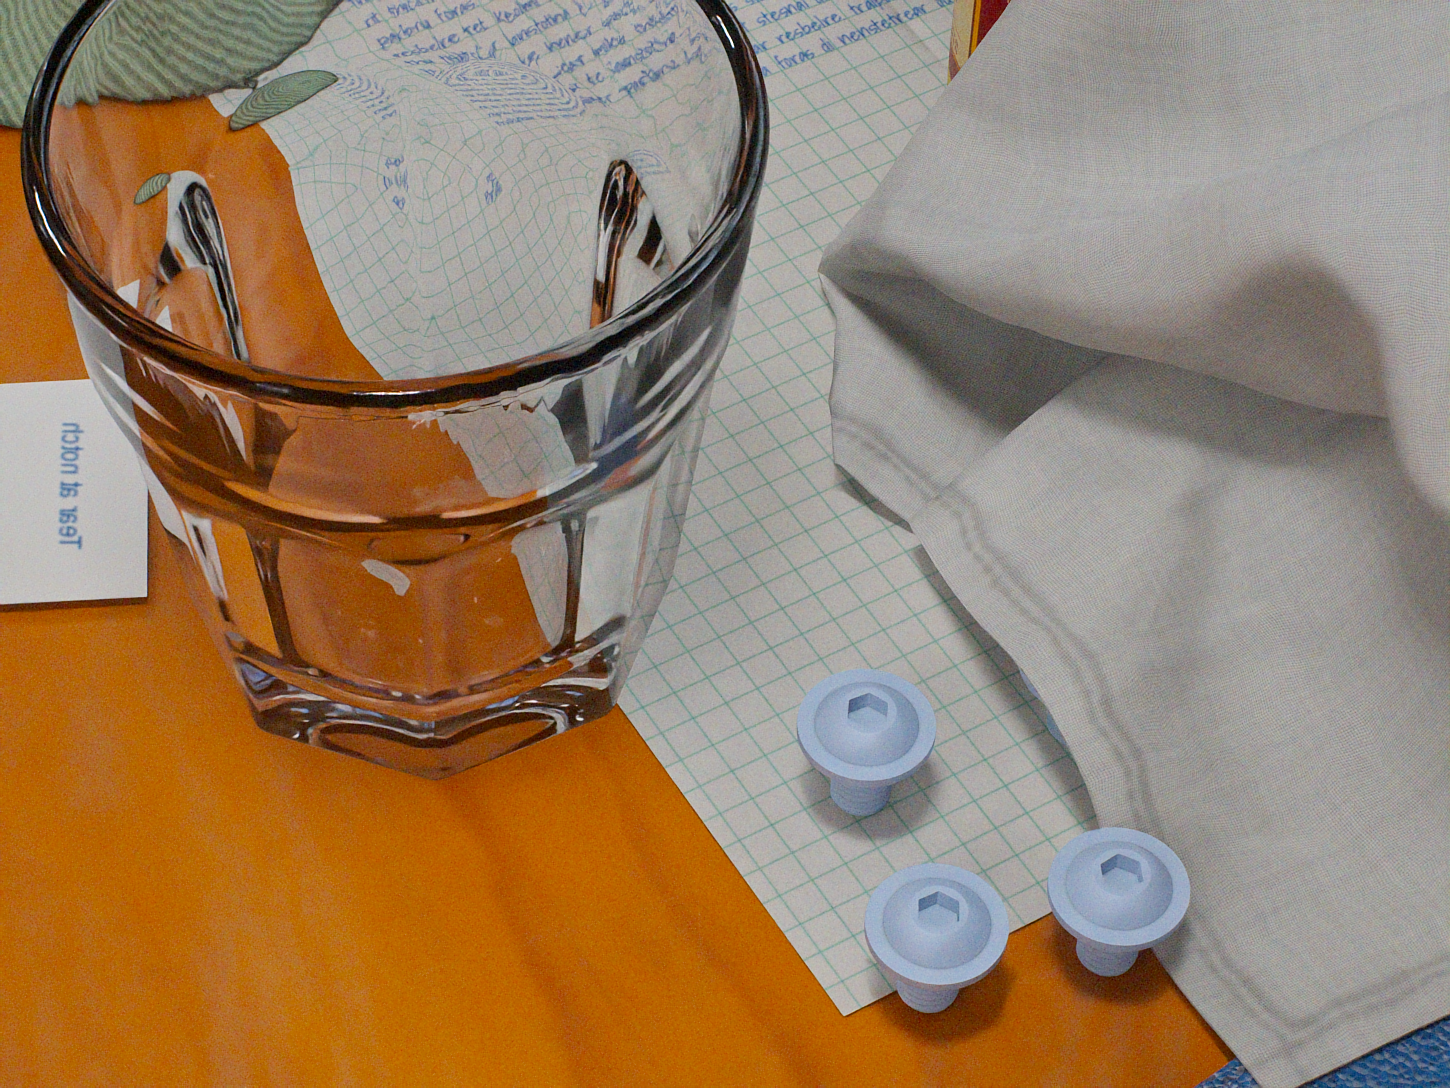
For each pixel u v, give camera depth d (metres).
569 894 0.497
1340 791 0.504
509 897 0.497
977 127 0.533
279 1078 0.478
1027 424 0.527
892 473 0.537
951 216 0.525
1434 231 0.466
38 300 0.560
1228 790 0.503
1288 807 0.504
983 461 0.527
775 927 0.495
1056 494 0.520
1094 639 0.500
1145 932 0.477
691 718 0.515
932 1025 0.487
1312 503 0.514
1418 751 0.498
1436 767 0.496
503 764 0.510
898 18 0.602
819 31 0.600
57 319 0.557
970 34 0.568
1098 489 0.518
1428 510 0.493
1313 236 0.471
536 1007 0.486
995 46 0.531
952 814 0.507
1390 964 0.489
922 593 0.530
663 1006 0.487
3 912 0.492
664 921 0.495
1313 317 0.486
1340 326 0.484
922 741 0.494
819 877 0.500
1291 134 0.516
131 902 0.494
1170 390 0.521
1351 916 0.494
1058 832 0.505
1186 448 0.516
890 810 0.507
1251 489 0.518
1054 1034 0.486
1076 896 0.479
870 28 0.601
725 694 0.518
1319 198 0.474
